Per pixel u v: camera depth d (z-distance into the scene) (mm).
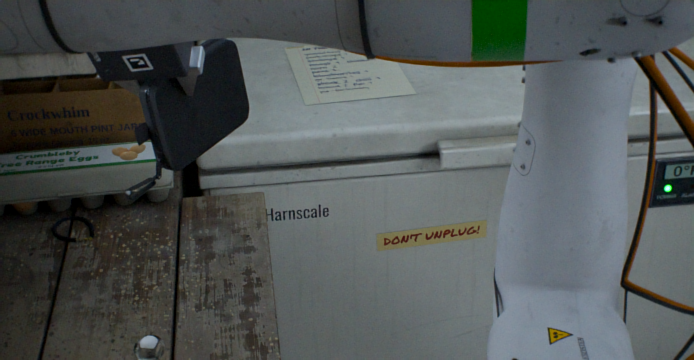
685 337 1887
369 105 1634
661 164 1670
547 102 820
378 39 603
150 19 620
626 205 881
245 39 1911
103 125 1587
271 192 1600
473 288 1757
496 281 948
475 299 1771
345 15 593
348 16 593
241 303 1254
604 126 818
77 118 1576
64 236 1394
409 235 1679
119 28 625
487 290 1764
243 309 1243
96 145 1500
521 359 817
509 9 570
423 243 1692
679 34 575
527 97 845
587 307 858
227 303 1255
